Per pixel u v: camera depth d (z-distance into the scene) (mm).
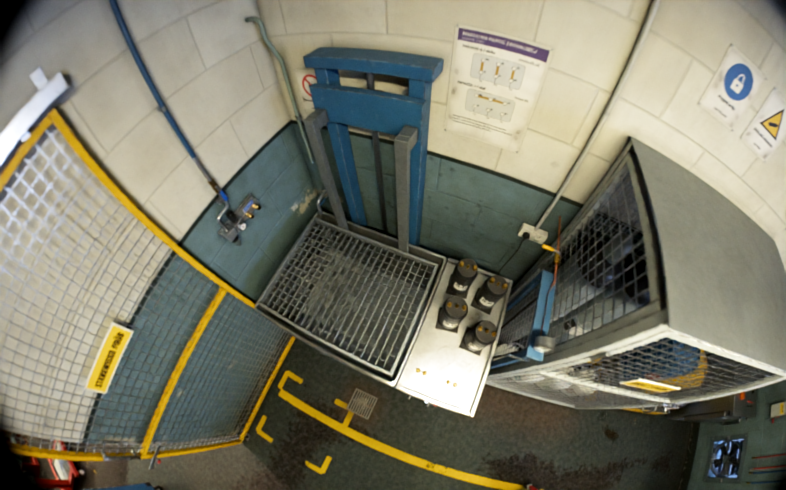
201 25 595
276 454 1525
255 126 1105
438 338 1252
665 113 532
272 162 1322
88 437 354
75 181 379
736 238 431
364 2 681
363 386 1899
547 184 1013
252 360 1633
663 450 1273
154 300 752
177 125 710
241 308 1414
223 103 875
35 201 243
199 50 648
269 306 1305
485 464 1530
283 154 1383
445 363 1183
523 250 1434
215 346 1235
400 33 747
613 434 1512
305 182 1688
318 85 883
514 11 553
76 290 426
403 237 1332
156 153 666
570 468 1414
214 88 798
